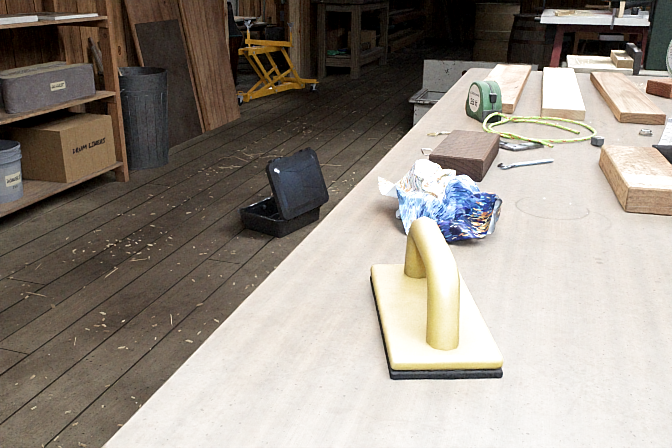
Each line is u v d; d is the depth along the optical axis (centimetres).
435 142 103.4
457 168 83.9
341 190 353.2
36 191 308.8
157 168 390.0
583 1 1116.9
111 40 337.1
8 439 163.4
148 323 217.8
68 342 206.2
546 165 91.3
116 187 354.9
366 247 63.4
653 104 125.1
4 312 224.1
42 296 235.3
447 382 42.5
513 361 44.8
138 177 372.6
